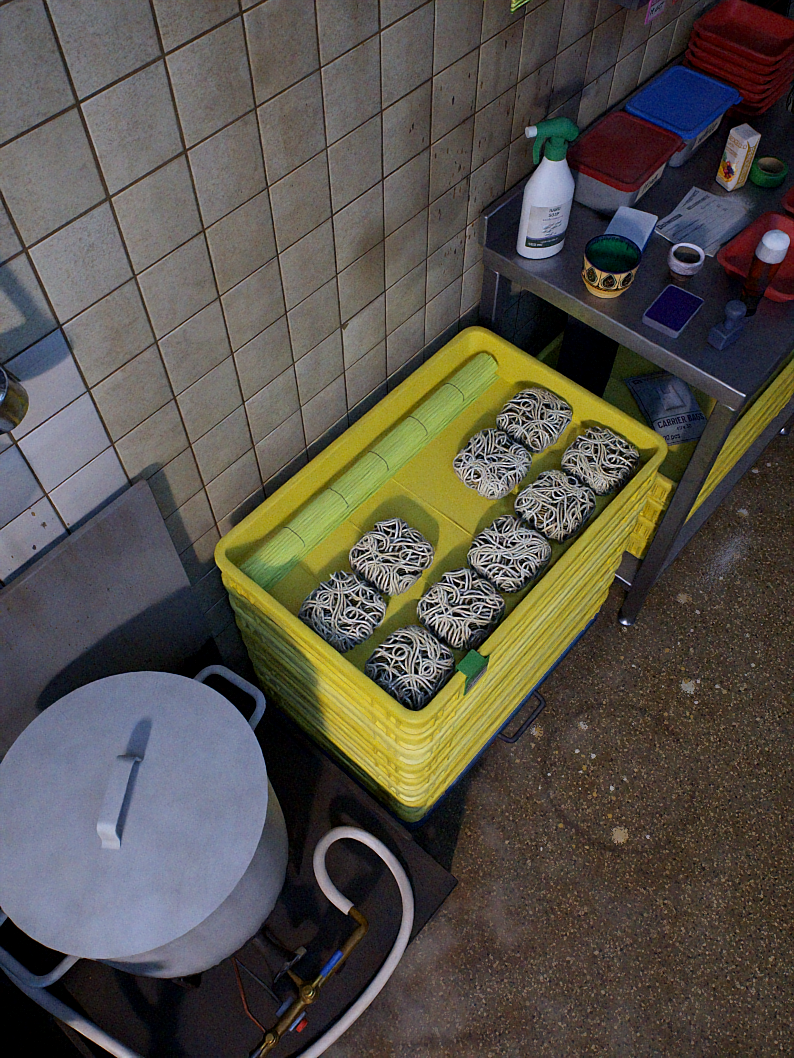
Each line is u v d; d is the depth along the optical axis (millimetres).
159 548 1241
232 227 1032
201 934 1066
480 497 1450
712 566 2081
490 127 1337
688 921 1671
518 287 1750
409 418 1493
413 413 1502
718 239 1492
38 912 1005
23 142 773
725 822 1768
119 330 989
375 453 1449
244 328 1158
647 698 1907
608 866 1723
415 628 1281
